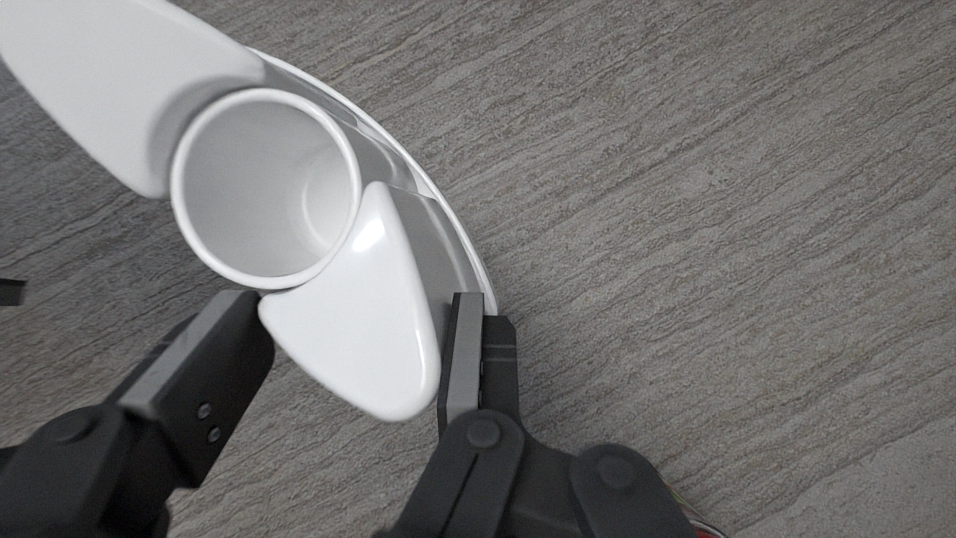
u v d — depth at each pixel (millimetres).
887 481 373
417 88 400
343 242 104
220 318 101
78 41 96
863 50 399
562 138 395
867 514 371
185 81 103
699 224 389
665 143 394
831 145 393
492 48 402
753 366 380
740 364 380
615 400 379
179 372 87
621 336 383
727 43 400
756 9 402
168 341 101
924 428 375
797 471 374
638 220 390
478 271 153
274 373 383
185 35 100
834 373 379
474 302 106
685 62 399
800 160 392
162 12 97
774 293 384
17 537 56
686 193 391
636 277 386
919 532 370
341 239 111
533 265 388
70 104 100
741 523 371
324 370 96
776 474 374
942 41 399
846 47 399
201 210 120
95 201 395
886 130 394
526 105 398
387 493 375
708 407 378
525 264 388
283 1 406
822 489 373
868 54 399
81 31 96
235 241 128
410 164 153
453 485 66
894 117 394
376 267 97
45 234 393
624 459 68
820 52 399
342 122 117
